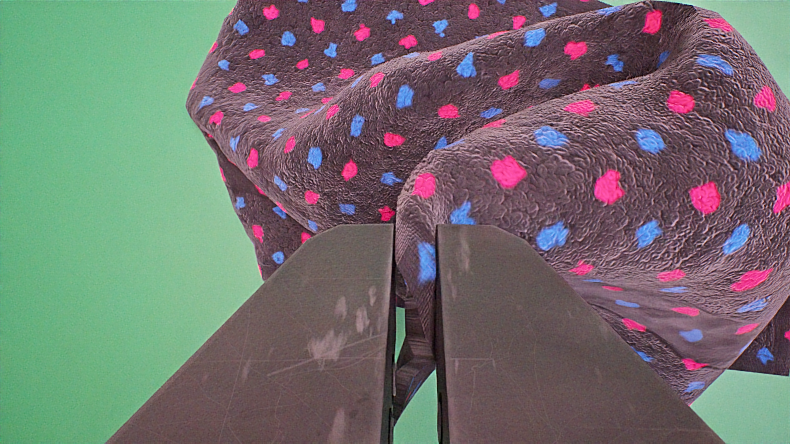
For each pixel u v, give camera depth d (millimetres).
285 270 92
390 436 84
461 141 117
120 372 266
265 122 216
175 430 65
